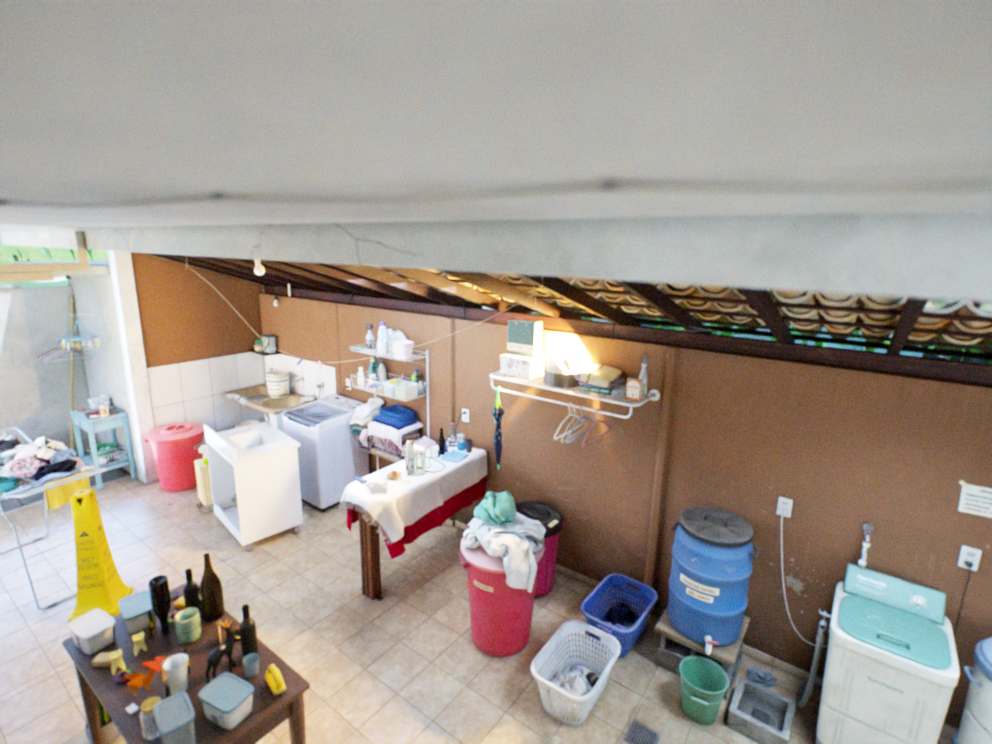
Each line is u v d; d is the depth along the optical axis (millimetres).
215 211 1001
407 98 196
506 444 4388
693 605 3080
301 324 5944
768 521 3211
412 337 4866
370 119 231
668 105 200
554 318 3969
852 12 119
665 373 3421
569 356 3729
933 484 2687
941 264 728
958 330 2409
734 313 2927
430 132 256
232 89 188
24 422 5912
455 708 2999
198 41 143
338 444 5145
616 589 3810
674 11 120
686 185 408
